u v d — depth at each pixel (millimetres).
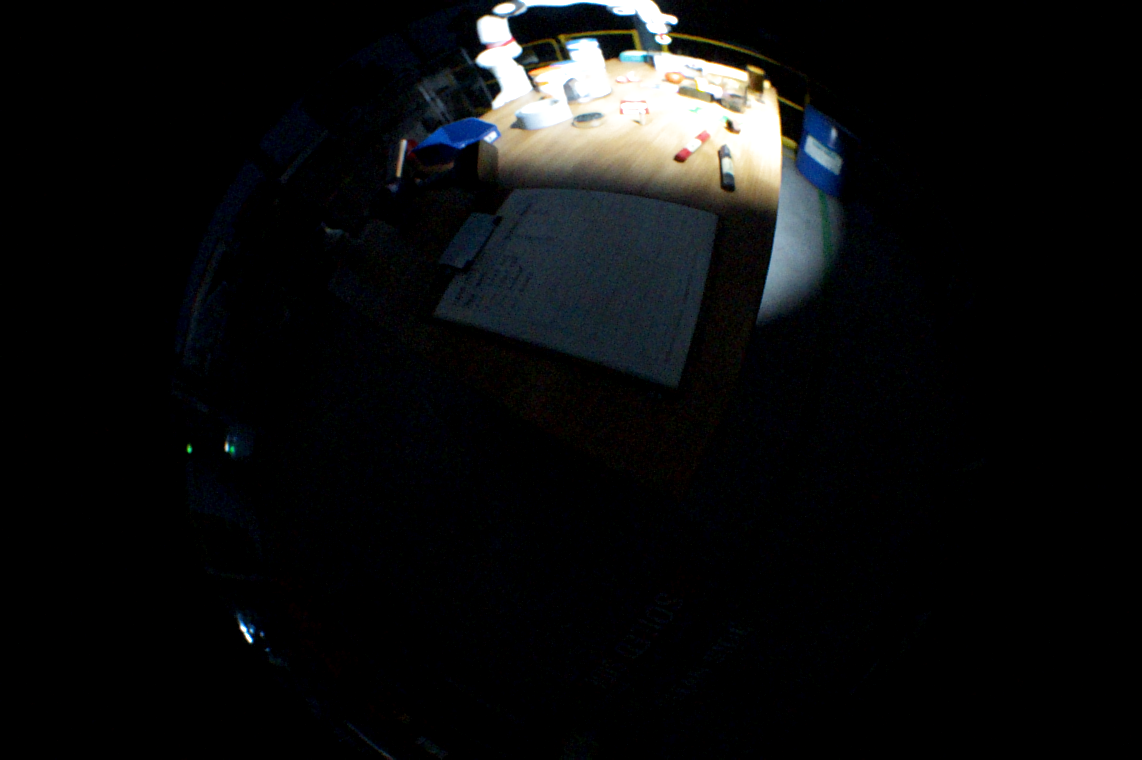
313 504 1439
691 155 303
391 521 1236
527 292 288
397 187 328
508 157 384
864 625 510
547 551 1056
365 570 1217
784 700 518
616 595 961
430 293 325
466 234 318
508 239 314
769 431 973
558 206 311
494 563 1085
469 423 1244
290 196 853
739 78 397
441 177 323
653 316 254
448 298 313
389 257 384
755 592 832
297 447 1621
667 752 566
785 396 982
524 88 610
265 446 1922
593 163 331
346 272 428
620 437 243
